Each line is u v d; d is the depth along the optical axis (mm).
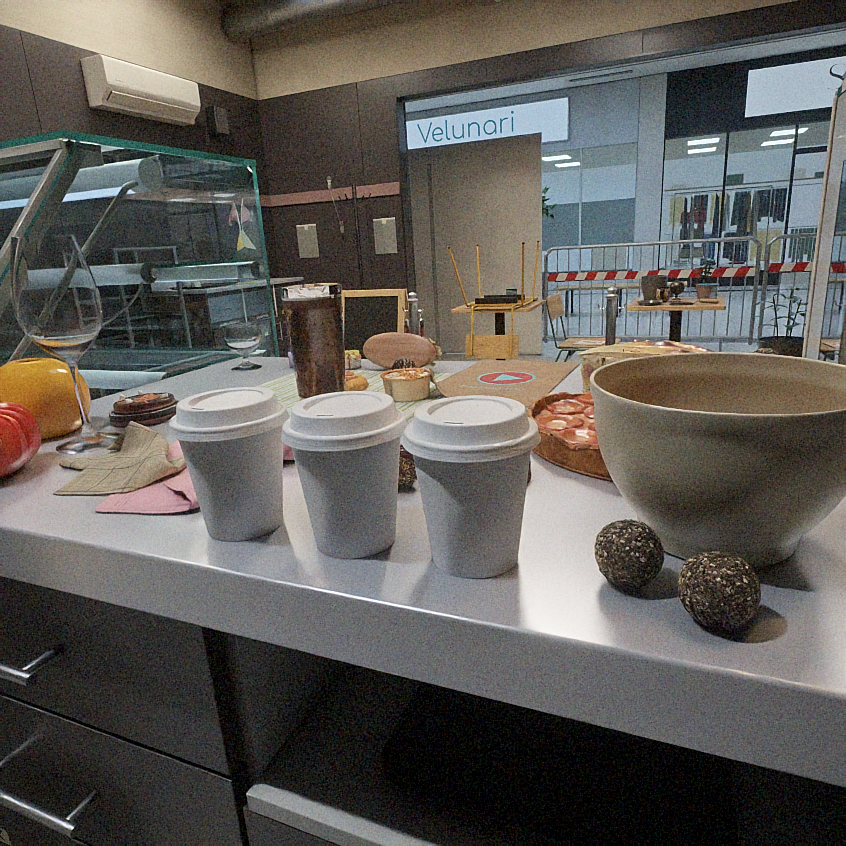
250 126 5500
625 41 4316
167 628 469
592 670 302
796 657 281
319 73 5270
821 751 268
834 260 868
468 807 460
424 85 4950
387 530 401
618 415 346
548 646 308
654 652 290
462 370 939
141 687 506
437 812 467
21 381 677
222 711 479
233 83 5266
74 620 517
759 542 337
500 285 6383
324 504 381
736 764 493
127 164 999
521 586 352
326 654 373
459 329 6705
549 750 512
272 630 387
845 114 777
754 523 324
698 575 298
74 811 564
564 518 433
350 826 460
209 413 395
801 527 331
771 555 350
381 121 5175
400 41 4926
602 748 511
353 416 362
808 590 331
